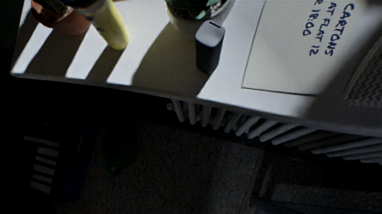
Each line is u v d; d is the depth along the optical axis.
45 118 1.442
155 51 0.368
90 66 0.417
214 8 0.284
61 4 0.345
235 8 0.314
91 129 1.323
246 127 0.768
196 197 1.229
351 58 0.274
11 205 1.524
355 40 0.272
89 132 1.327
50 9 0.354
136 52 0.381
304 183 1.013
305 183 1.011
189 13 0.281
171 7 0.294
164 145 1.261
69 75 0.435
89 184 1.468
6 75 1.144
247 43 0.314
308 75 0.290
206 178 1.196
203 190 1.210
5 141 1.299
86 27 0.400
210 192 1.196
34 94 1.368
